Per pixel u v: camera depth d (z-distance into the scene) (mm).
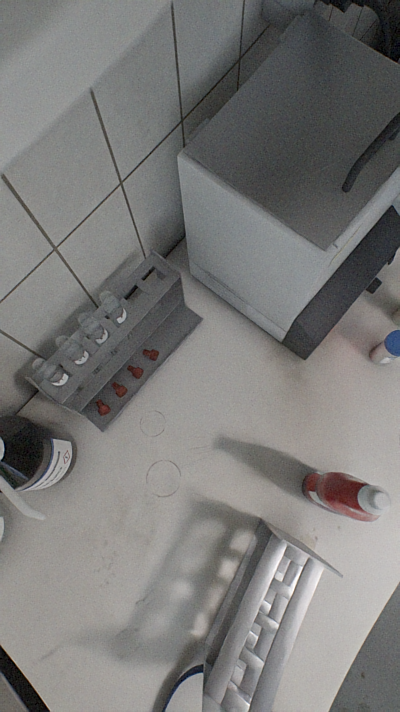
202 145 477
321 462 680
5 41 108
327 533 653
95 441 697
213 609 631
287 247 470
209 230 568
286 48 506
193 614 630
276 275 538
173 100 524
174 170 625
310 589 514
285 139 476
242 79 621
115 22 122
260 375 718
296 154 471
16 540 662
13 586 646
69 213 500
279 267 517
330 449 685
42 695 614
